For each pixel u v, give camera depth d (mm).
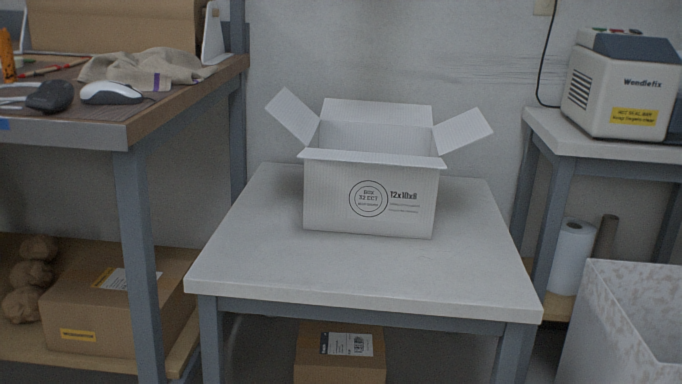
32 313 1447
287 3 1608
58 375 1611
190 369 1381
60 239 1920
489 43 1606
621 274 1412
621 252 1828
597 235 1811
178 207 1895
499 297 1100
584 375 1355
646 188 1736
